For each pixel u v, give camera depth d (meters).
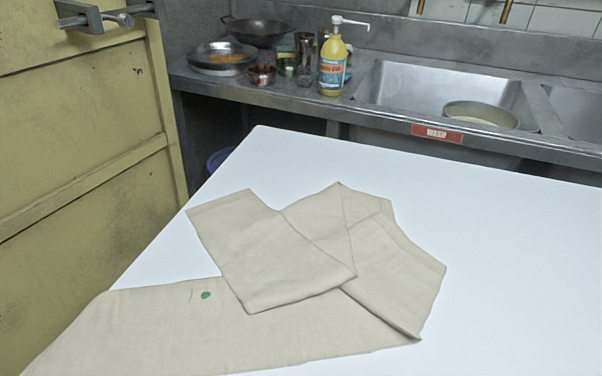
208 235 0.612
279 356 0.449
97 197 0.911
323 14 1.452
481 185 0.773
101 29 0.679
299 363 0.443
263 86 1.089
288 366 0.440
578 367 0.457
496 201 0.730
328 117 1.038
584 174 0.934
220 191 0.715
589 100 1.200
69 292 0.921
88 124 0.830
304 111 1.054
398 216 0.679
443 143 1.015
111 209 0.961
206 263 0.566
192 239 0.606
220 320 0.485
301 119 1.763
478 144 0.936
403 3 1.354
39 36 0.676
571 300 0.541
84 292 0.964
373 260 0.578
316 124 1.750
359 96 1.172
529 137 0.898
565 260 0.607
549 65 1.289
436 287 0.546
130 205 1.016
